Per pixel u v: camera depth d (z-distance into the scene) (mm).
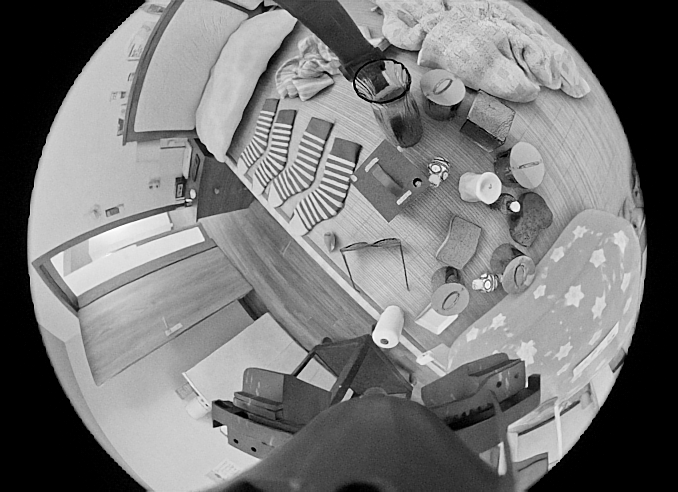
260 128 451
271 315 1698
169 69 227
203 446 502
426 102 215
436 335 399
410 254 377
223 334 1514
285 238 1257
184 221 2515
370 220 398
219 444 617
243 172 544
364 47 136
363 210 399
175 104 396
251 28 207
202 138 521
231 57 273
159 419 420
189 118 520
